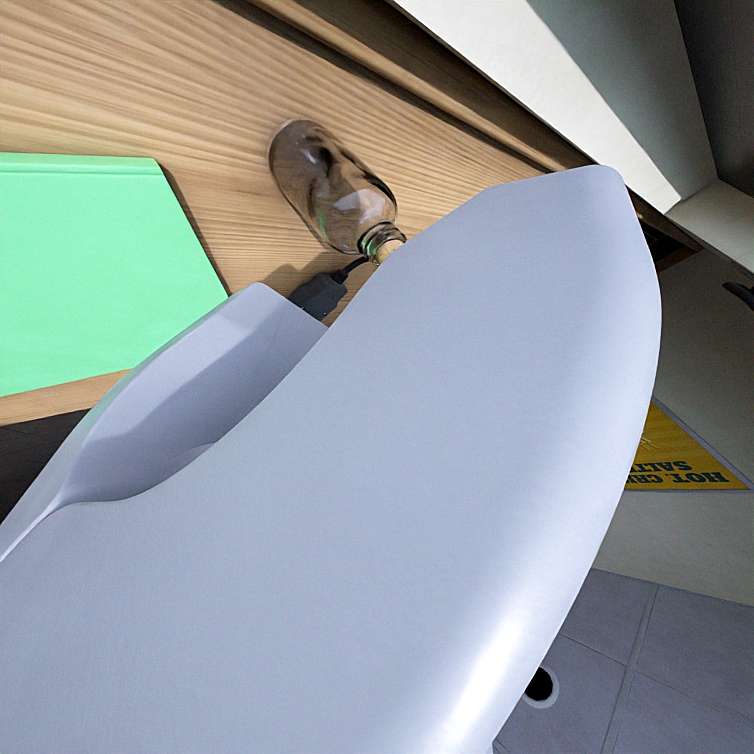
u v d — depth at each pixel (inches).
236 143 4.51
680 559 48.98
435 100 4.87
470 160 6.78
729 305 33.39
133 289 5.97
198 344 2.46
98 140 3.83
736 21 3.93
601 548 60.50
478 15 3.52
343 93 4.46
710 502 42.44
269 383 3.11
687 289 35.51
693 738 33.03
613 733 36.23
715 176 11.73
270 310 3.18
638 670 41.67
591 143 6.65
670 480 45.25
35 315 5.60
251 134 4.48
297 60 3.89
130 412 2.05
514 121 5.90
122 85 3.46
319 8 3.33
